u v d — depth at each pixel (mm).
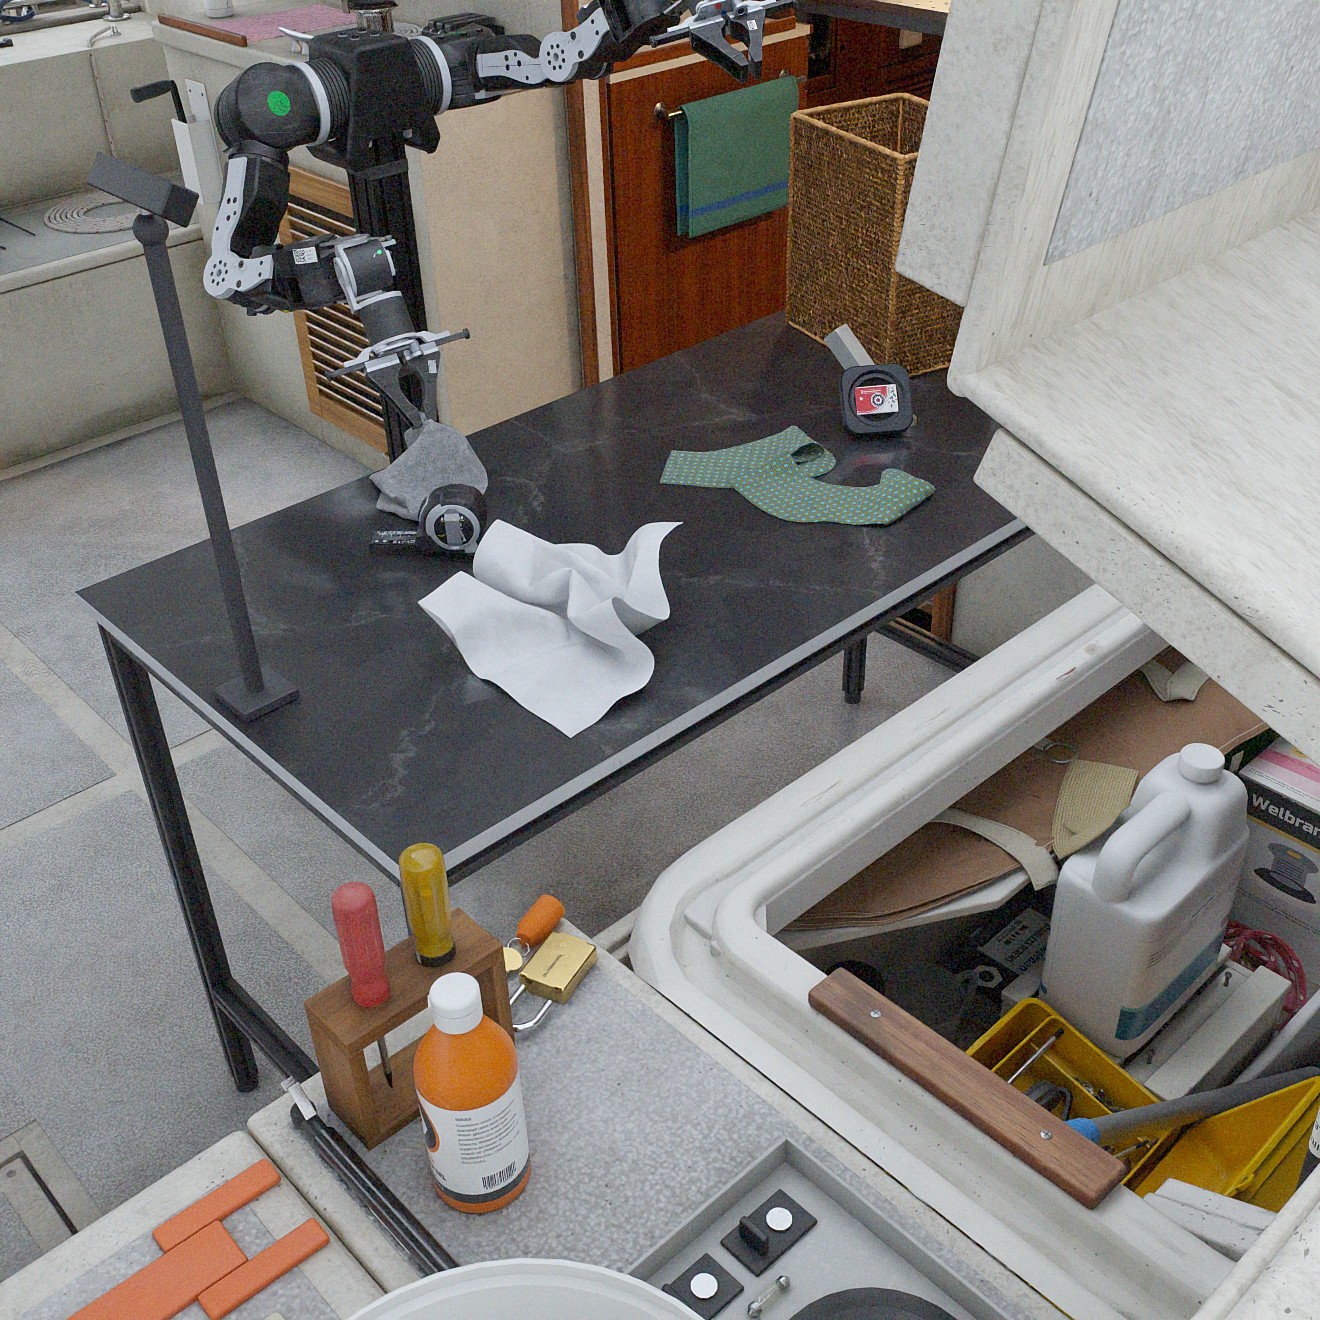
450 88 1992
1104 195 760
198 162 3521
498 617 1469
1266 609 700
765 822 1389
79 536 3387
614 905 2349
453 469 1761
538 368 3361
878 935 1657
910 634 2575
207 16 3501
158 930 2331
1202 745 1496
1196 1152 1448
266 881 2420
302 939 2309
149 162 4170
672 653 1483
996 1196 1081
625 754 1362
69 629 3063
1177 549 721
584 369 3431
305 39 3114
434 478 1753
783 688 2822
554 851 2458
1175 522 724
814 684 2830
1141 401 786
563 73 1887
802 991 1205
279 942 2302
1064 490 757
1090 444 751
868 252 1953
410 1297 718
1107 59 690
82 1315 971
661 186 3354
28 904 2388
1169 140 776
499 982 1101
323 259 1770
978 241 734
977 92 699
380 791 1316
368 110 1918
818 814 1405
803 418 1921
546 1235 1016
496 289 3188
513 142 3063
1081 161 725
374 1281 1000
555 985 1182
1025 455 767
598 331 3360
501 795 1307
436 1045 962
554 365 3391
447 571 1627
